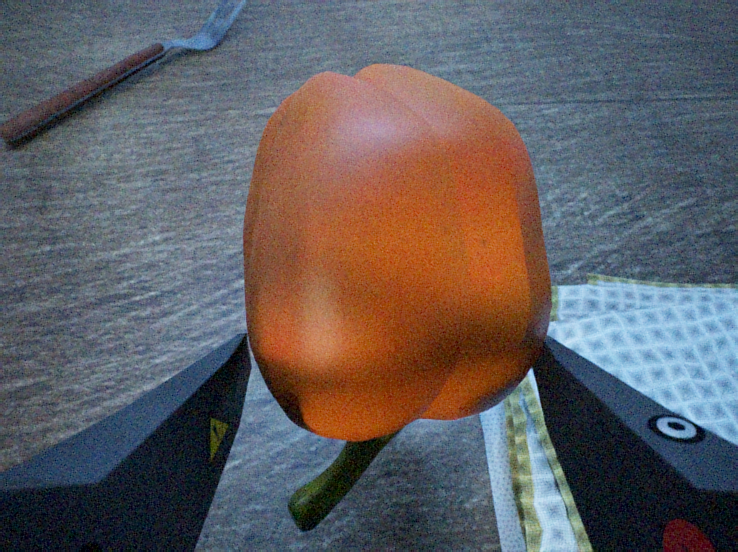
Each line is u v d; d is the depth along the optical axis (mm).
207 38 386
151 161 310
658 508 76
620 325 199
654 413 86
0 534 55
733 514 61
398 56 368
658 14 393
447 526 187
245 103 341
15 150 322
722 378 186
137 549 81
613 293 220
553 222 271
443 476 198
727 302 202
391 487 196
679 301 216
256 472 201
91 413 217
